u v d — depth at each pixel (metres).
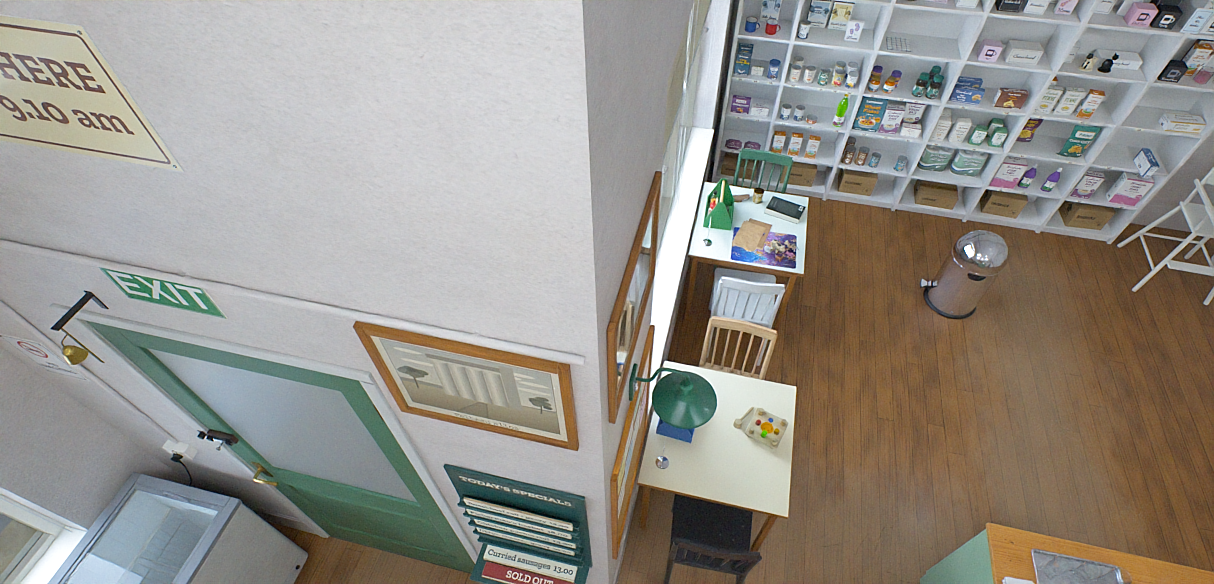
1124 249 5.053
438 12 0.825
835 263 4.967
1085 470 3.859
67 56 1.052
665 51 1.557
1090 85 4.469
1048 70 4.173
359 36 0.884
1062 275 4.878
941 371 4.321
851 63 4.671
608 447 1.907
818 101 5.064
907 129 4.782
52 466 2.629
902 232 5.186
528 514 2.235
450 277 1.293
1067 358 4.385
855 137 5.235
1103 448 3.952
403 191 1.119
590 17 0.816
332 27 0.883
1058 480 3.819
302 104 1.013
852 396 4.197
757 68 4.716
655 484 3.042
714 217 4.090
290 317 1.603
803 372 4.319
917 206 5.270
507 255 1.190
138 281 1.642
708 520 3.218
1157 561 2.696
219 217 1.325
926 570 3.489
